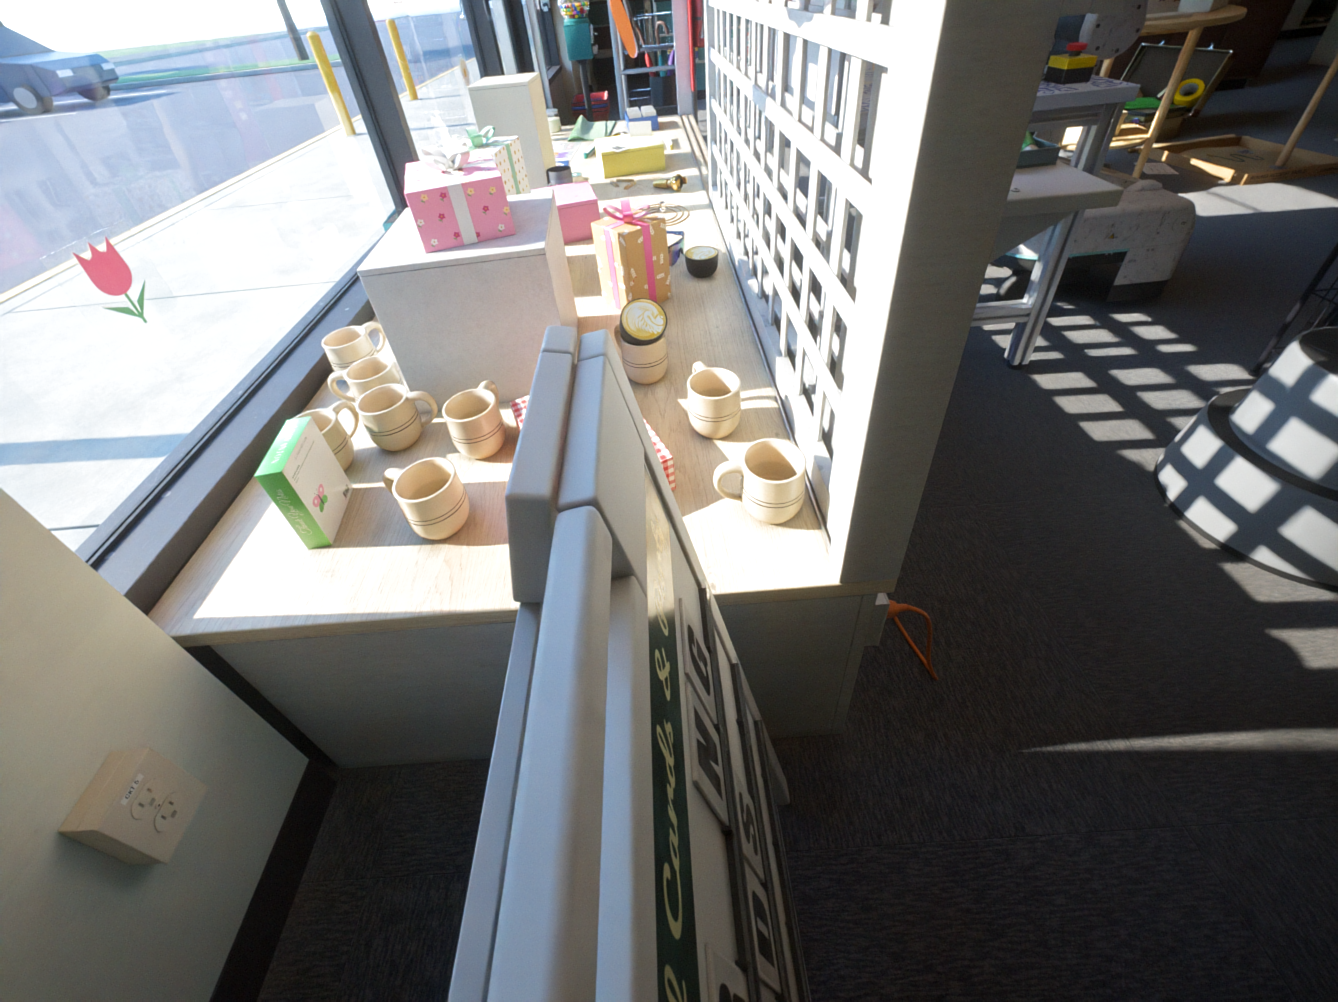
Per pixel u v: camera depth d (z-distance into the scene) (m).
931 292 0.452
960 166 0.394
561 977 0.138
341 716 0.857
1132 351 1.725
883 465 0.568
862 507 0.606
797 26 0.699
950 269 0.441
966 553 1.207
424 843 0.877
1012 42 0.349
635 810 0.213
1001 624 1.075
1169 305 1.913
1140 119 3.313
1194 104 3.303
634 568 0.299
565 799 0.167
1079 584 1.127
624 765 0.225
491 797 0.238
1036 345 1.795
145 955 0.616
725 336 1.175
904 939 0.745
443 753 0.948
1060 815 0.835
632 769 0.224
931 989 0.707
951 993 0.703
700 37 2.758
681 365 1.103
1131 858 0.790
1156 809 0.831
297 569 0.781
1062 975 0.707
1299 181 2.673
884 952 0.737
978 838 0.822
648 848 0.216
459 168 0.939
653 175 2.171
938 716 0.957
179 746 0.678
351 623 0.709
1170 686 0.962
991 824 0.834
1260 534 1.096
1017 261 1.817
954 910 0.763
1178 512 1.228
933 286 0.449
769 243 2.637
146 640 0.649
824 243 0.780
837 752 0.927
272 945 0.787
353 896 0.832
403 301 0.914
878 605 0.792
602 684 0.211
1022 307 1.576
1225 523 1.141
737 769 0.487
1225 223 2.381
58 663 0.557
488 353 0.987
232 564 0.798
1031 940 0.734
